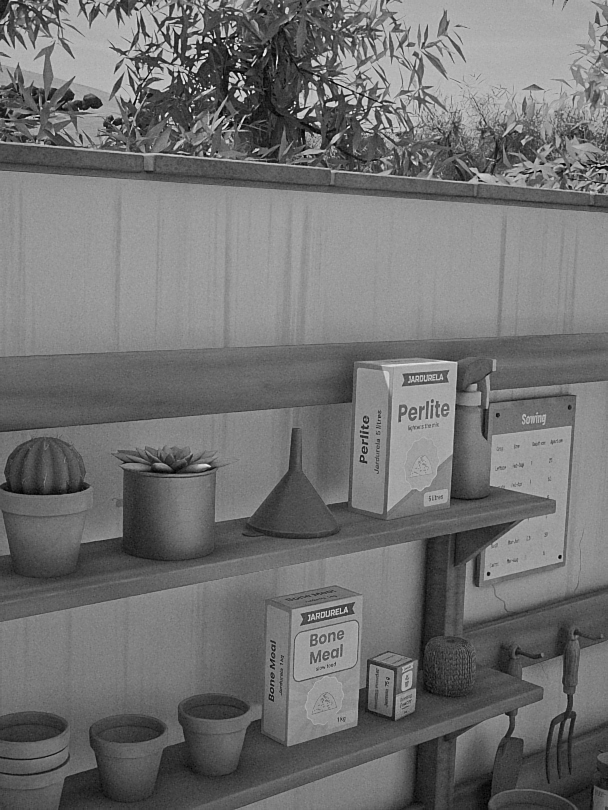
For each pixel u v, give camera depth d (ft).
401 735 5.258
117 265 4.823
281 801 5.794
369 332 5.791
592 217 6.838
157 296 4.967
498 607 6.713
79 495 4.143
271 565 4.622
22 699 4.782
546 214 6.563
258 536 4.861
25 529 4.118
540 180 19.971
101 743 4.484
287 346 5.162
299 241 5.432
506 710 5.717
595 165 20.081
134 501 4.464
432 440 5.363
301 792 5.876
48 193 4.583
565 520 6.948
